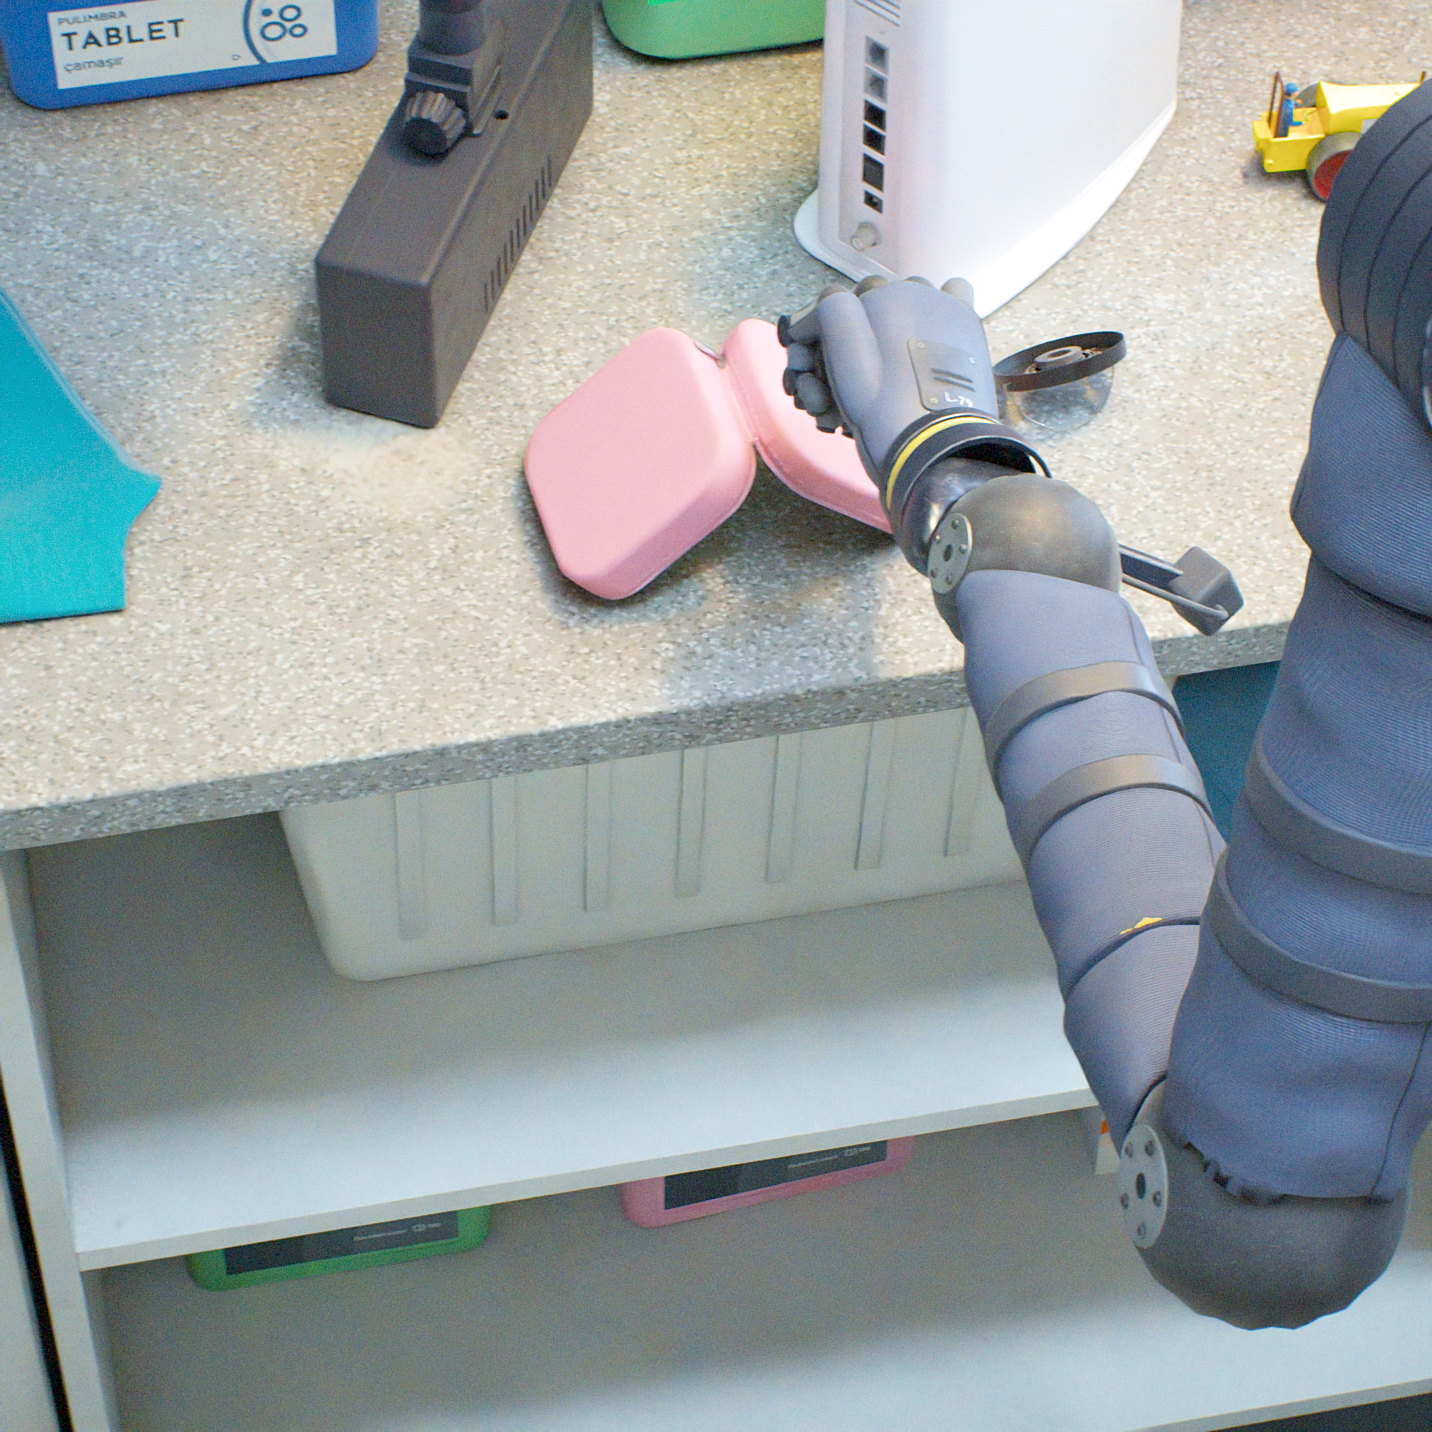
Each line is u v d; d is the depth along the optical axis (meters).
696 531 1.847
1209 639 1.879
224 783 1.819
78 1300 2.150
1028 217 2.007
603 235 2.029
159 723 1.834
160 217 2.034
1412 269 1.187
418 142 1.916
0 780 1.813
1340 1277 1.364
